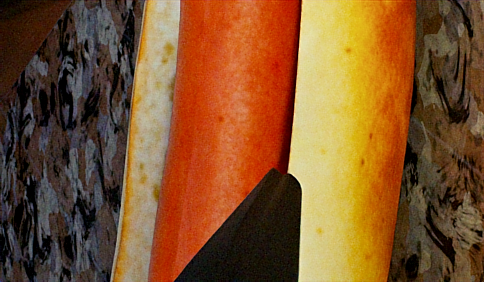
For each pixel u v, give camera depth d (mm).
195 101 132
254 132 131
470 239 138
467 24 141
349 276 124
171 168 133
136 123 150
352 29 125
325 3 125
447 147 142
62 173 217
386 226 133
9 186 234
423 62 147
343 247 124
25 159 230
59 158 219
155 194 149
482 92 139
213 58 131
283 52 134
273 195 67
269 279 56
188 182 130
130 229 147
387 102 129
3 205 236
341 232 124
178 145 133
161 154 150
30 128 229
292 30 135
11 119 237
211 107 131
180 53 136
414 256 145
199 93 132
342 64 125
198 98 132
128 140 150
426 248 143
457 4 143
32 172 227
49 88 225
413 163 147
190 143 132
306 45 125
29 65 233
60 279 214
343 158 124
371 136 127
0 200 237
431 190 144
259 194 66
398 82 131
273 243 60
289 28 134
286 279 57
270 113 132
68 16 222
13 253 230
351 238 125
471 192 138
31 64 232
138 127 150
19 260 228
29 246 225
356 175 125
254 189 72
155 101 151
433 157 144
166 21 152
